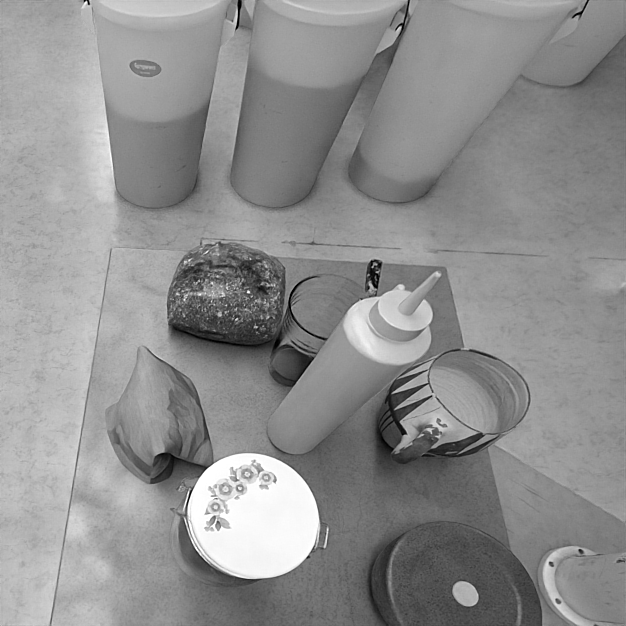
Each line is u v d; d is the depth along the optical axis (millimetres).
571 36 1922
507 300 1602
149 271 572
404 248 1710
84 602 414
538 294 1609
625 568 455
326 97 1388
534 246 1700
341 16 1173
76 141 2003
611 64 2146
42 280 1684
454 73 1354
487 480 452
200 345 525
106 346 528
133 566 426
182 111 1452
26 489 1356
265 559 255
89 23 1372
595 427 1398
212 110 2071
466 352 386
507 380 381
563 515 569
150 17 1183
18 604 1224
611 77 2106
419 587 356
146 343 528
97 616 409
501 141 1943
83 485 459
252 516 264
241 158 1709
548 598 524
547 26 1231
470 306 1594
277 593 413
